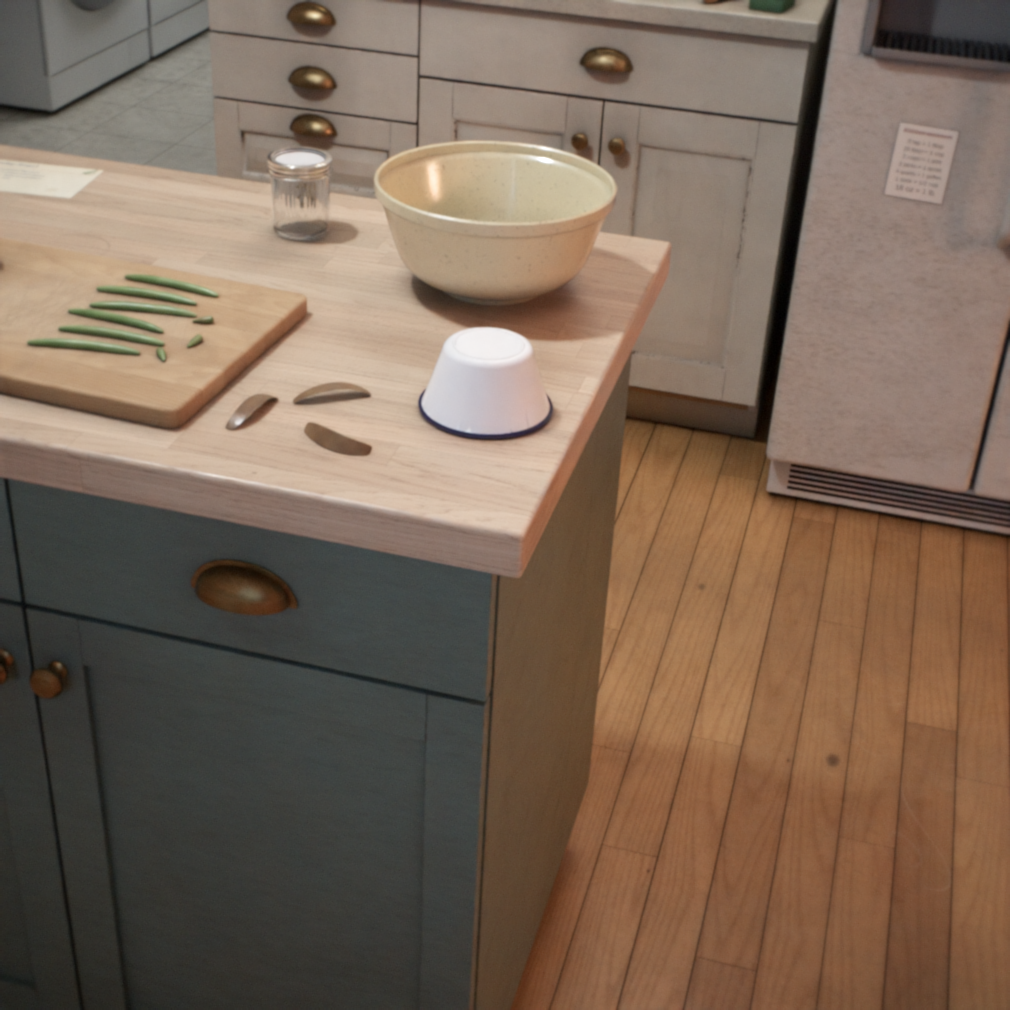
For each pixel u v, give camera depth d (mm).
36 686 1456
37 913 1683
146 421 1342
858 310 2783
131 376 1379
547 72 2926
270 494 1267
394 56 2993
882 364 2822
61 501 1373
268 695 1423
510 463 1317
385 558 1306
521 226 1484
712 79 2847
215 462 1294
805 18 2746
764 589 2799
